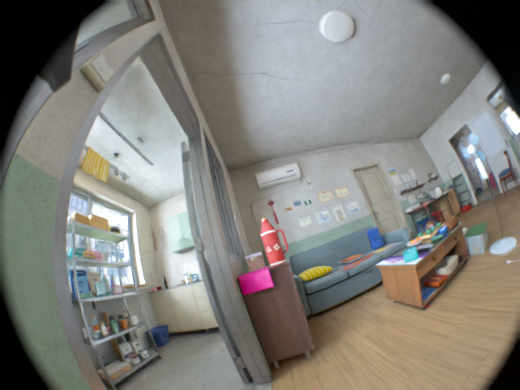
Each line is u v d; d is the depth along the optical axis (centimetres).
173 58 64.6
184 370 102.3
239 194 298.0
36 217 5.5
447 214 245.4
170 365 110.5
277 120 215.5
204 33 69.3
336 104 201.4
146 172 202.9
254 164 312.1
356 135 296.7
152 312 204.5
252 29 77.6
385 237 234.8
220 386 78.7
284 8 57.2
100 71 11.1
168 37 50.7
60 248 9.2
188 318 208.1
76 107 9.9
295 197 295.3
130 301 167.7
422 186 293.4
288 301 103.6
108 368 60.7
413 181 304.9
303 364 90.4
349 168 308.2
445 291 77.9
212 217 105.5
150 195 261.3
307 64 128.1
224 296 94.0
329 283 175.9
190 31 62.2
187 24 54.1
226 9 50.9
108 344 94.3
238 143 241.2
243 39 86.9
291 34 87.9
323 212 288.2
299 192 297.4
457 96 132.0
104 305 118.3
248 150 266.6
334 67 133.2
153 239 275.5
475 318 30.6
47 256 6.7
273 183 288.0
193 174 113.3
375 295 158.1
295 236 279.4
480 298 37.4
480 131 115.7
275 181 286.7
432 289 84.2
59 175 9.5
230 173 308.5
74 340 6.3
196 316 209.3
